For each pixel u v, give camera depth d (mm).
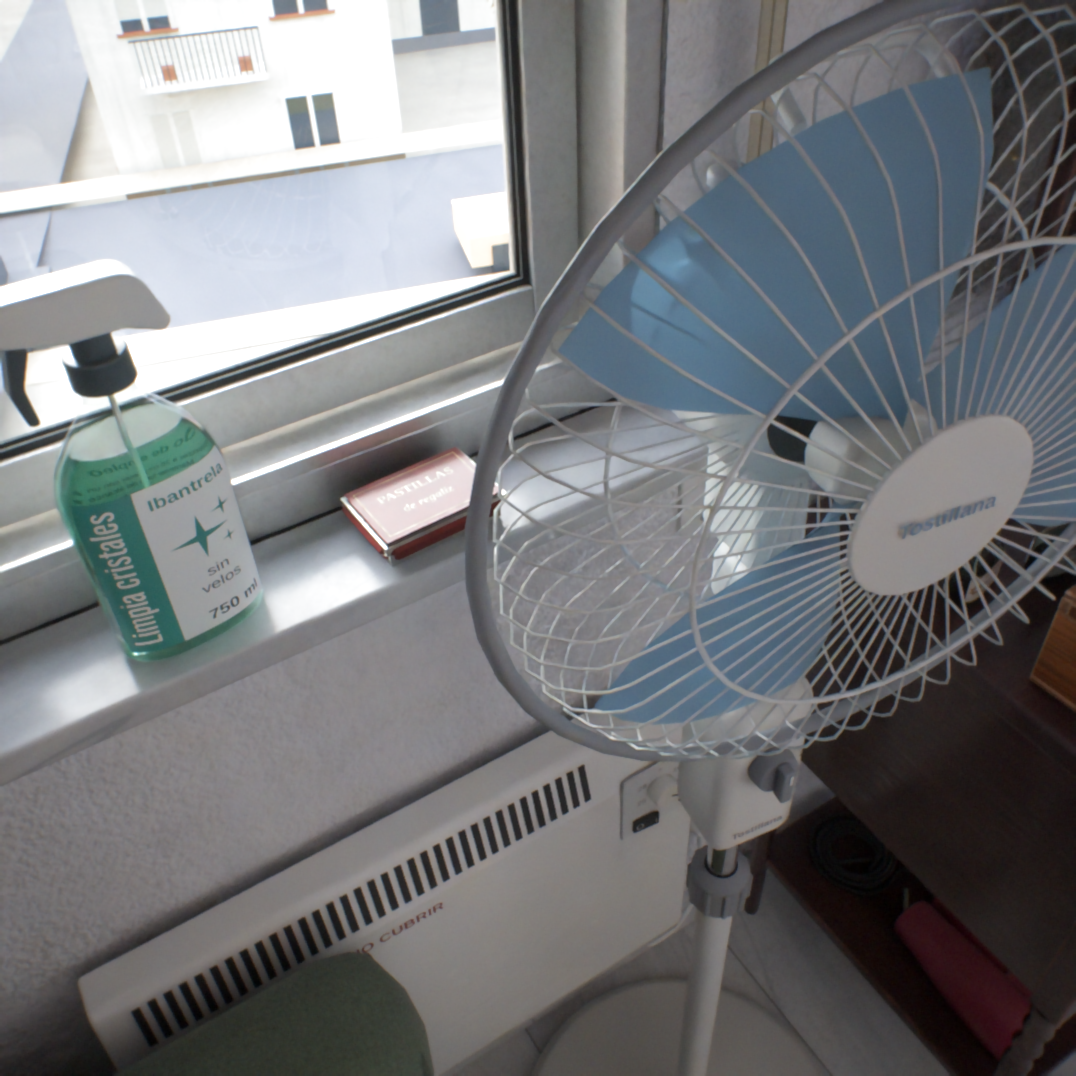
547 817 1016
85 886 837
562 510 754
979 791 985
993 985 1222
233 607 664
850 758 1151
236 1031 812
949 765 1008
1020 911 1000
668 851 1194
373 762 945
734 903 886
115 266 534
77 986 900
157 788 819
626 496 781
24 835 774
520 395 398
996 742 939
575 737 551
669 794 1071
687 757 557
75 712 632
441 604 875
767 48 691
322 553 729
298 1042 800
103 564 597
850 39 363
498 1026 1214
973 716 952
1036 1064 1226
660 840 1167
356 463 750
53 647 672
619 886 1177
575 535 418
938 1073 1364
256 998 841
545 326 384
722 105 362
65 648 671
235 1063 790
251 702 821
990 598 950
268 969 908
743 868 887
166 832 852
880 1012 1424
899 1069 1370
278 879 924
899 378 420
